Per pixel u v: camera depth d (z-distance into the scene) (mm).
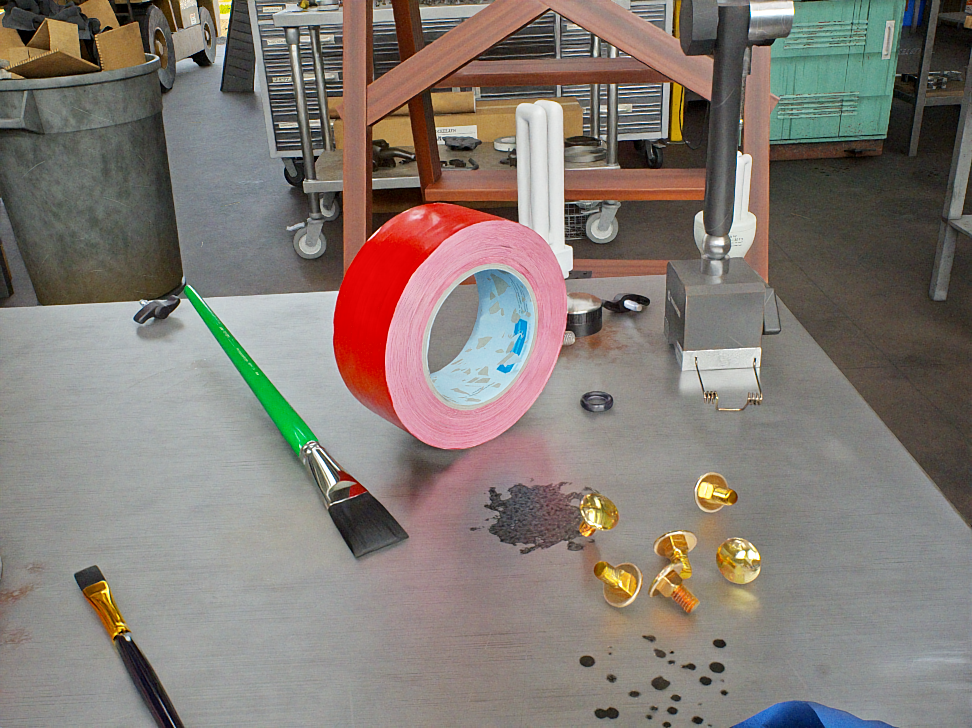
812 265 3191
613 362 606
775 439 508
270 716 345
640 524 443
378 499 473
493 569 417
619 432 523
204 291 3234
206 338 673
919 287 2964
